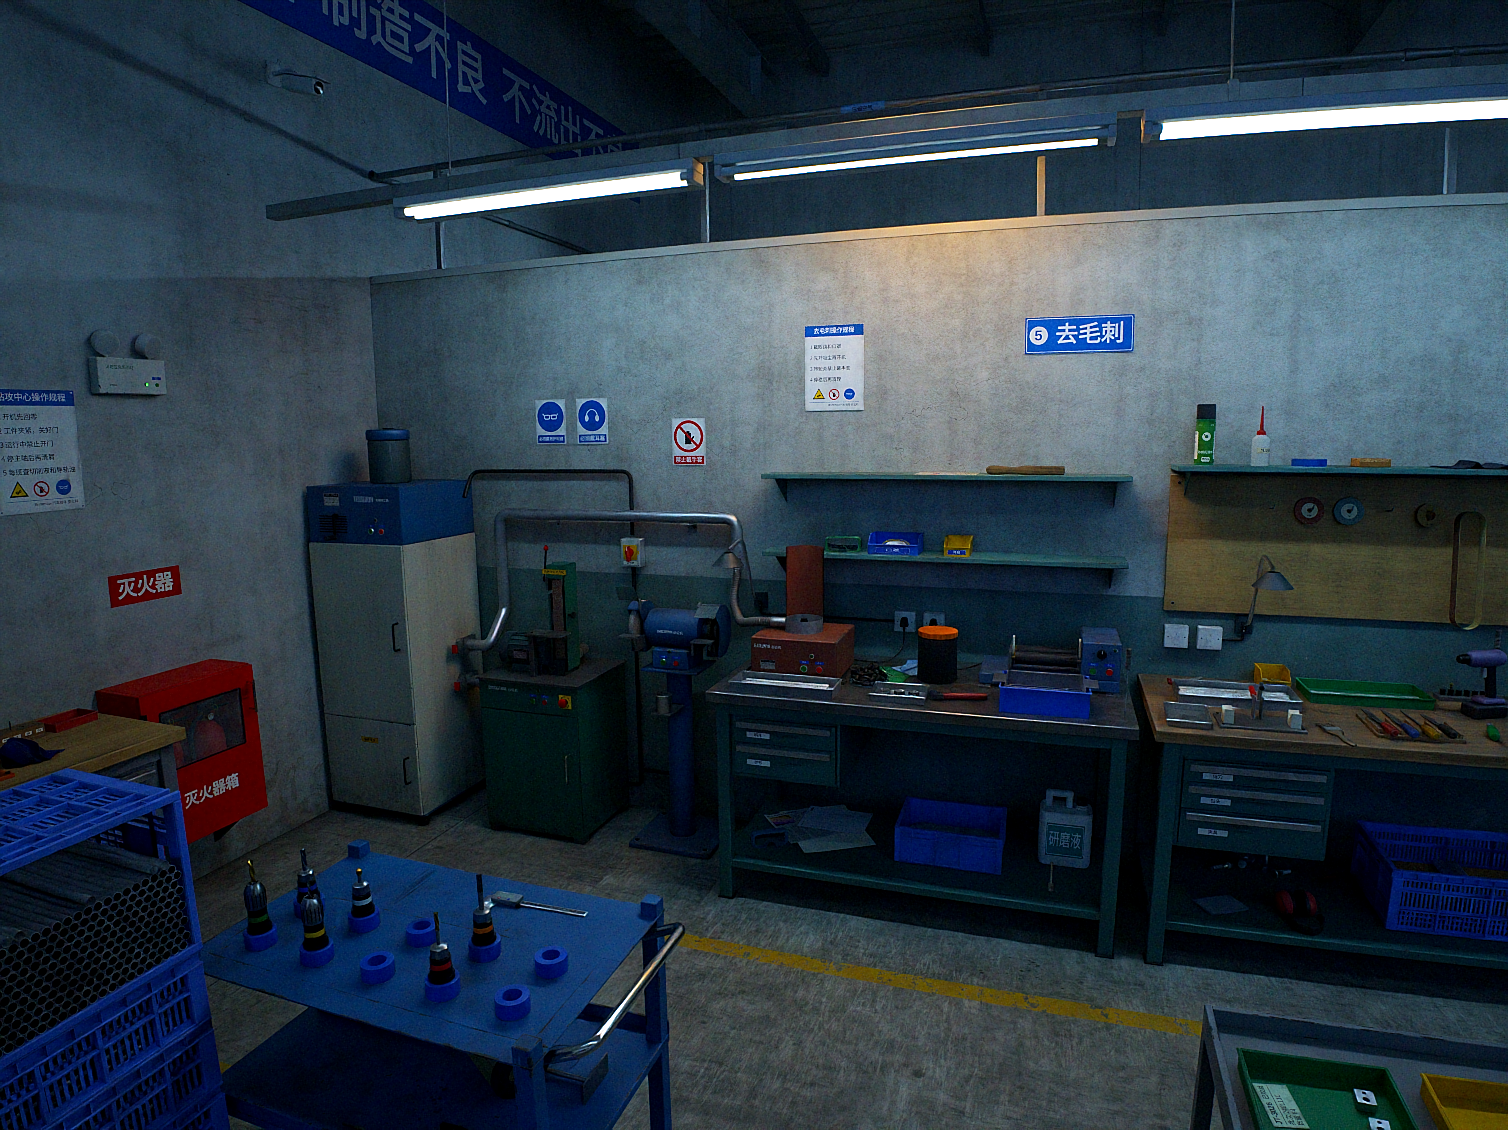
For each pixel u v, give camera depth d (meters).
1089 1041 2.531
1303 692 3.073
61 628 2.981
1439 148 6.079
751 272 3.695
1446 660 3.054
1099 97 2.381
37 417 2.871
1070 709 2.898
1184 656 3.354
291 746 3.986
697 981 2.869
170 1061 1.443
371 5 4.221
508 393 4.165
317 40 3.925
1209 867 3.220
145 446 3.260
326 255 4.066
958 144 2.513
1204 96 2.296
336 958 1.608
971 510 3.542
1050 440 3.403
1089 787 3.544
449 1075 1.698
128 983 1.369
